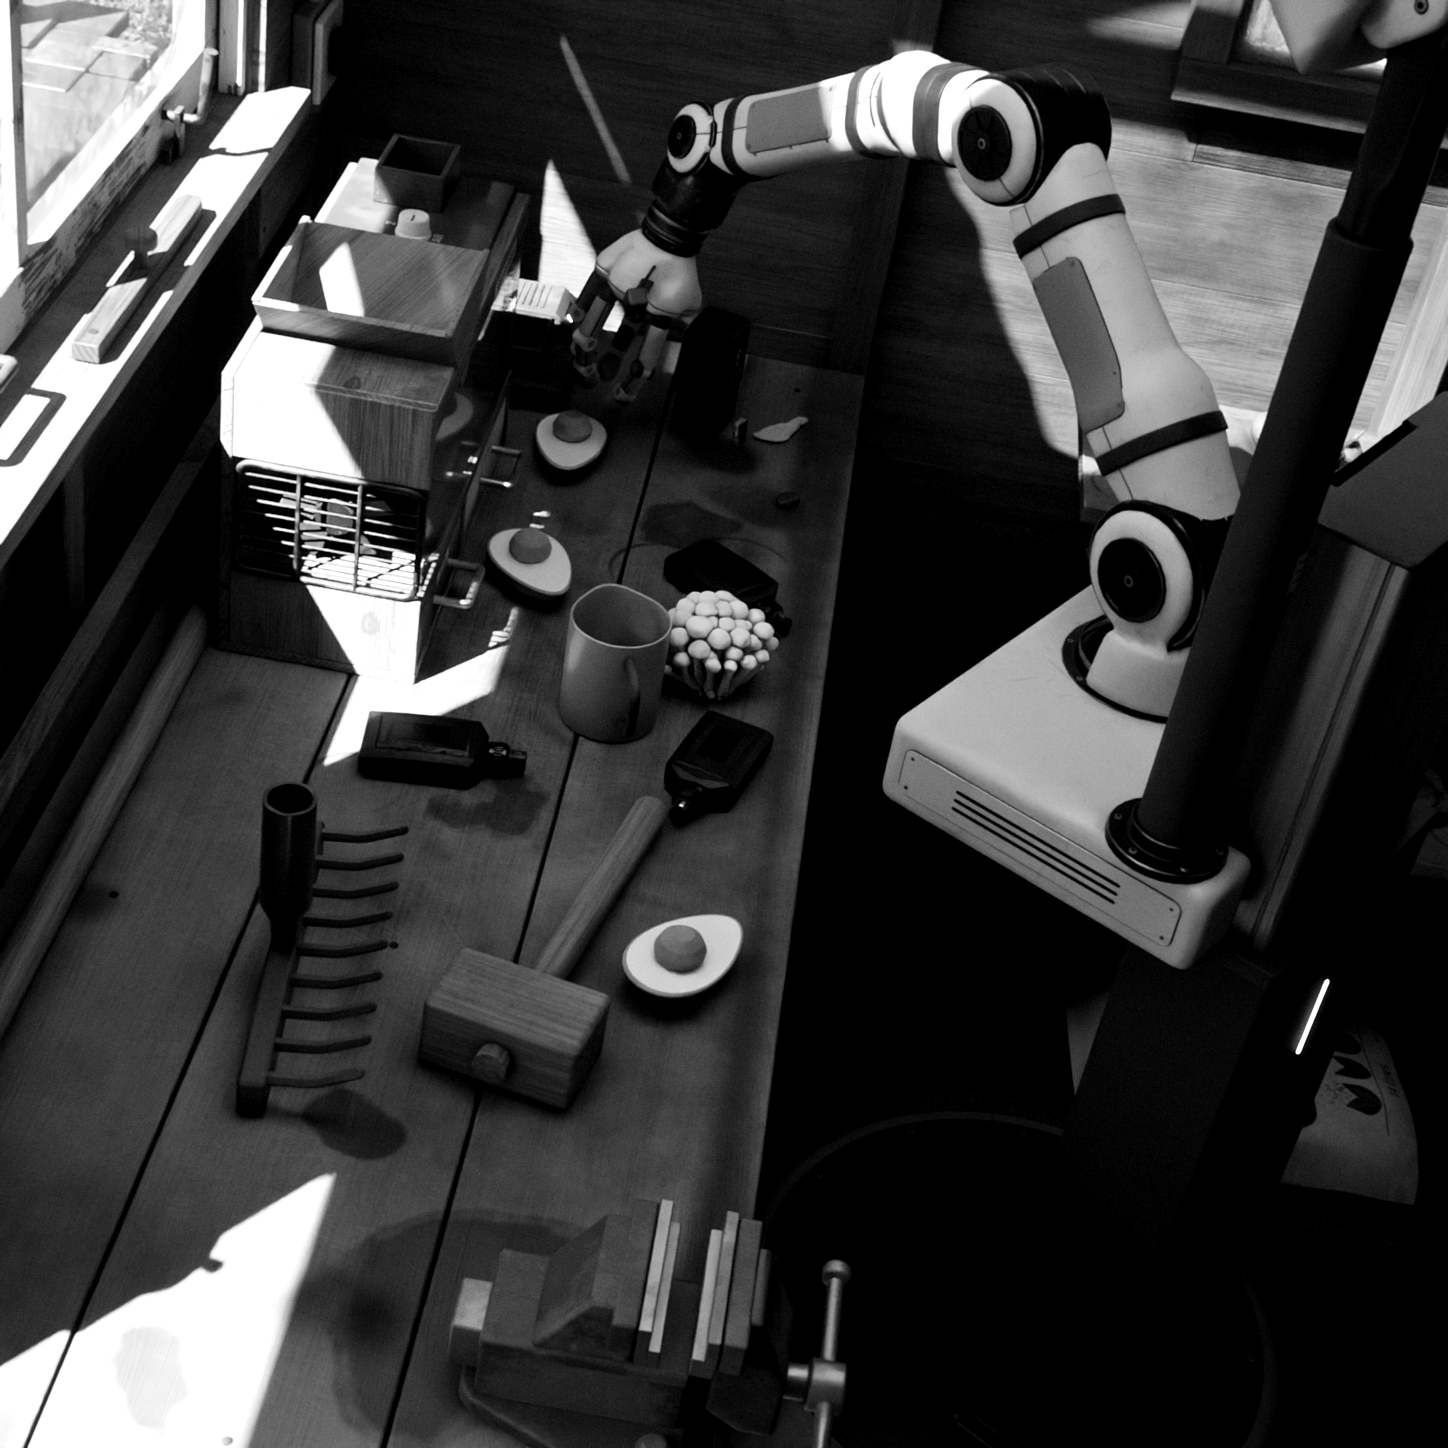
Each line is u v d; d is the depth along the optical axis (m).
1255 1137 1.978
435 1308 1.476
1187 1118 1.853
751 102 2.059
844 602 2.808
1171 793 1.648
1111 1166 1.927
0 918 1.698
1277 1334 2.391
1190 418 1.759
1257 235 2.480
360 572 1.951
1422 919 2.993
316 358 1.871
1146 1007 1.833
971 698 1.813
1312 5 1.349
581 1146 1.602
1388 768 1.781
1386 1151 2.791
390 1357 1.442
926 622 2.812
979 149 1.800
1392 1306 2.712
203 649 1.973
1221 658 1.576
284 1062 1.625
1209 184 2.453
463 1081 1.634
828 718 2.910
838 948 3.072
